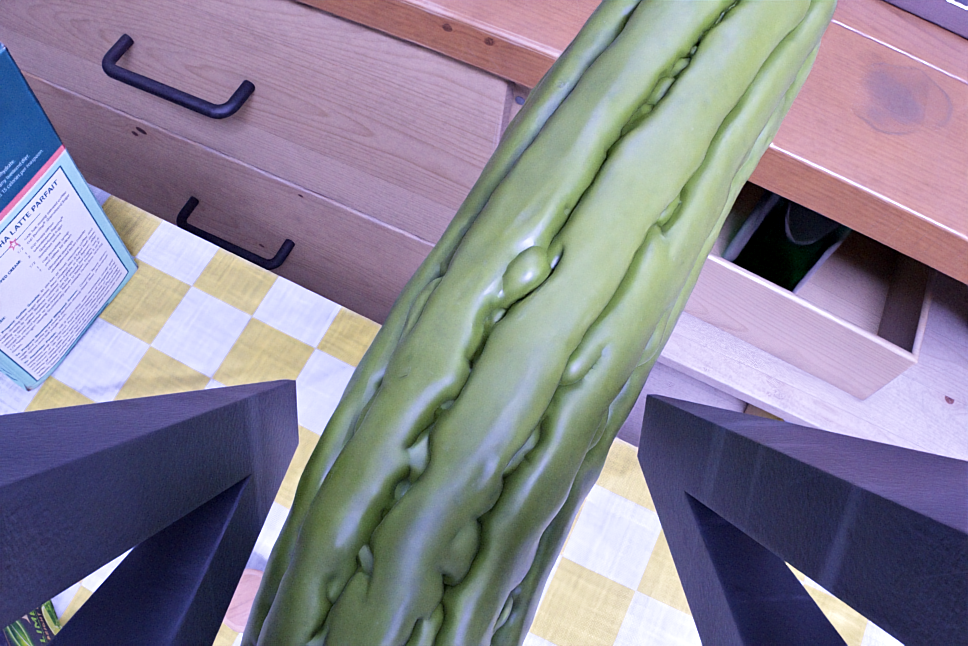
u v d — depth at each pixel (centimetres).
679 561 9.3
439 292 9.4
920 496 5.3
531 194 9.4
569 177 9.4
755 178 42.6
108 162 82.4
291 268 85.2
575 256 9.1
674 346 74.9
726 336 75.8
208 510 8.6
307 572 8.7
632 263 9.5
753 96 10.2
